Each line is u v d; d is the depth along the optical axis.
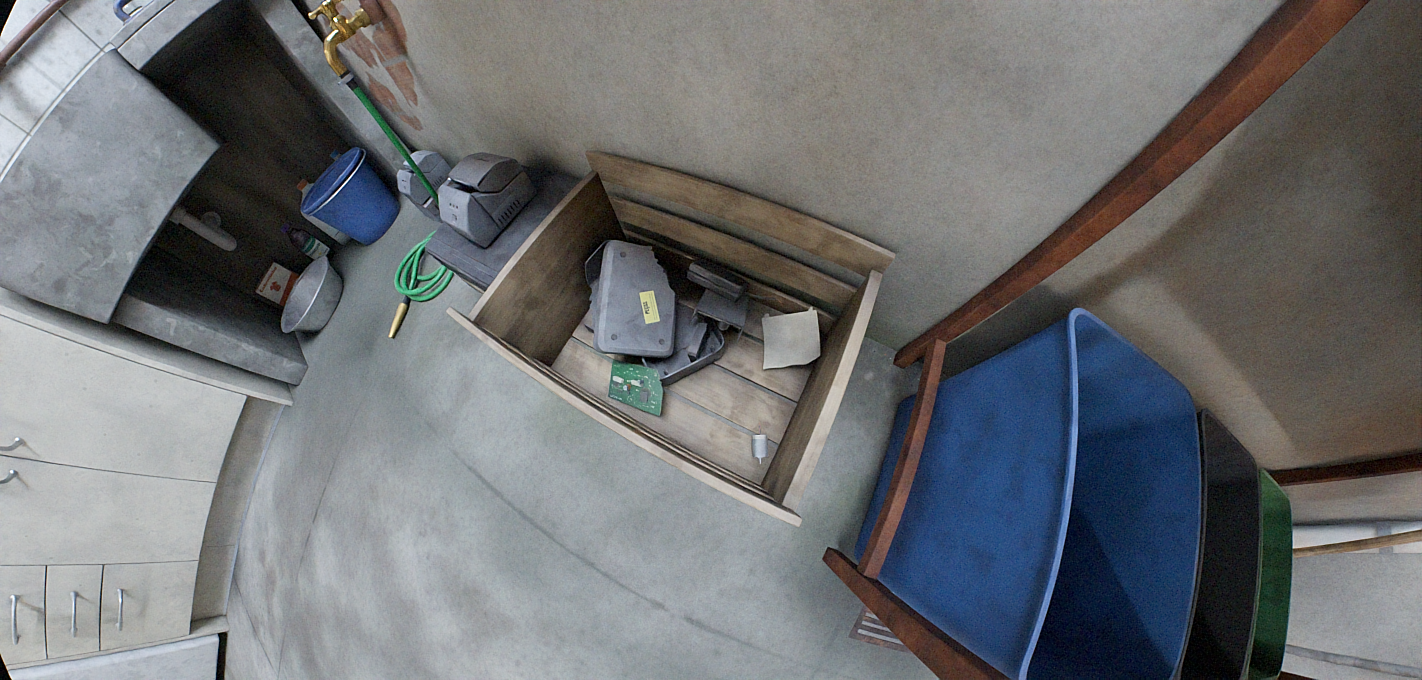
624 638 0.381
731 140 0.328
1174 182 0.105
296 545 0.349
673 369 0.541
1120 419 0.254
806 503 0.468
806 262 0.470
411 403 0.518
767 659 0.371
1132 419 0.236
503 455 0.489
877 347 0.567
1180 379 0.208
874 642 0.374
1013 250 0.264
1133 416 0.234
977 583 0.184
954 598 0.197
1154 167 0.100
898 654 0.361
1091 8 0.071
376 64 0.347
